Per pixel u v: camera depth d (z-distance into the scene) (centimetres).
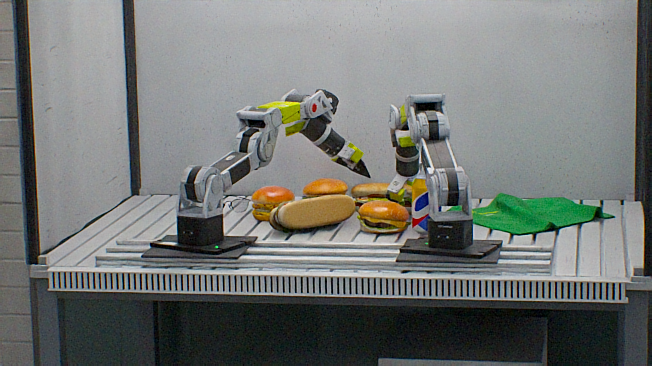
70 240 368.1
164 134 419.5
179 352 455.9
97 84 393.1
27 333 434.2
